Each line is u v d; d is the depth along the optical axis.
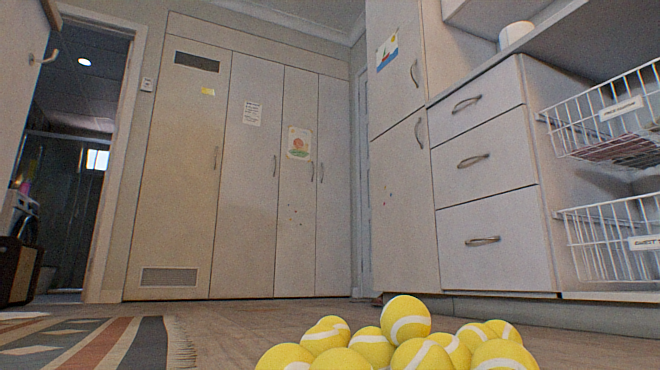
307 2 3.252
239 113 3.005
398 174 1.720
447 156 1.423
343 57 3.658
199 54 2.983
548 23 1.074
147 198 2.535
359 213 3.104
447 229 1.373
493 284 1.152
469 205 1.286
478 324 0.513
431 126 1.537
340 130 3.410
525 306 1.102
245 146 2.953
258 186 2.914
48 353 0.633
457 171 1.362
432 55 1.693
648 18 1.038
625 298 0.839
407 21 1.815
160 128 2.695
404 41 1.818
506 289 1.107
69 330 0.937
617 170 1.208
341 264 3.058
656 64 1.258
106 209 2.396
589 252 1.071
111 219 2.394
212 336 0.860
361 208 3.111
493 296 1.212
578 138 1.207
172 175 2.647
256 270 2.736
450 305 1.386
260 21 3.330
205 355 0.636
